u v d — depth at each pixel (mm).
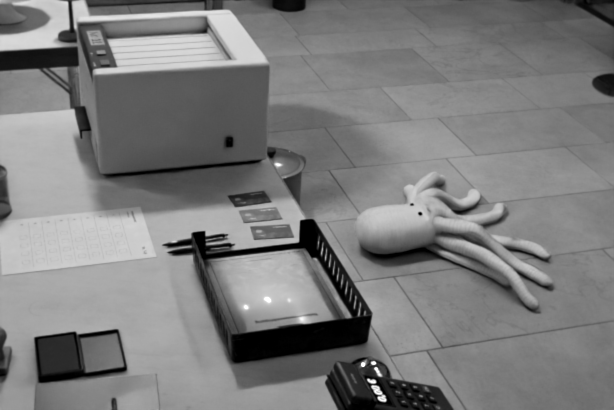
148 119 2145
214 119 2193
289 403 1549
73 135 2382
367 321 1668
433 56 5114
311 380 1602
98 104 2094
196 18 2438
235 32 2337
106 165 2171
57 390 1424
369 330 1684
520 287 3107
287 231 2019
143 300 1781
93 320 1720
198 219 2049
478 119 4411
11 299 1765
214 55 2313
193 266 1889
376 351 1678
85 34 2306
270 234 2005
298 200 3542
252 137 2245
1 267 1853
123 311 1748
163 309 1759
